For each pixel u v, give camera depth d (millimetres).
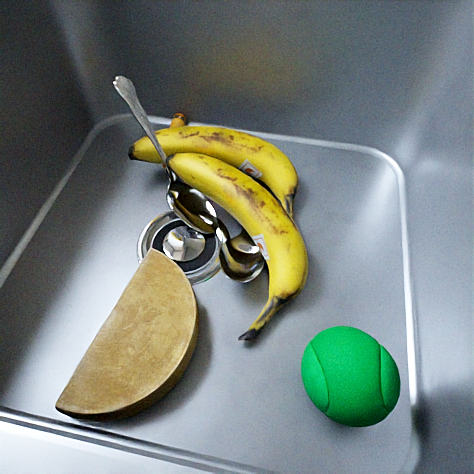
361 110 413
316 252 365
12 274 348
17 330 318
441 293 289
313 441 274
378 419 246
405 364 305
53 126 391
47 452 107
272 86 413
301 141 453
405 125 404
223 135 387
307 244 371
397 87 386
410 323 324
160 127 467
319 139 450
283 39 374
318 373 252
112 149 444
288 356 308
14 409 284
